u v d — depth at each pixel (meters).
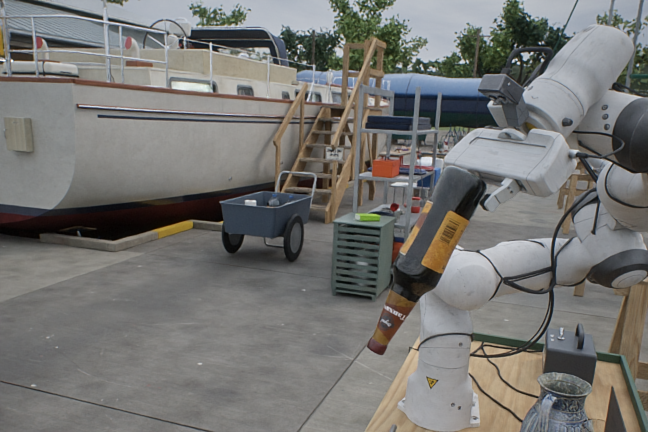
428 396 1.270
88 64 7.567
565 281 1.234
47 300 4.568
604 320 4.654
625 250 1.133
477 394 1.445
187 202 7.354
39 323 4.092
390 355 3.798
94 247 6.198
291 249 5.910
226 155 7.554
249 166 8.098
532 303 5.004
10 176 5.977
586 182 15.398
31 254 5.902
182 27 9.586
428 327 1.246
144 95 6.183
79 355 3.604
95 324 4.115
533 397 1.442
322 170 10.727
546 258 1.209
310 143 9.280
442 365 1.242
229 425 2.882
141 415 2.952
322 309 4.622
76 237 6.311
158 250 6.273
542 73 0.851
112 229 7.167
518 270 1.198
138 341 3.852
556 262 1.202
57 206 5.896
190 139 6.897
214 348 3.790
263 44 11.474
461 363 1.247
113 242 6.153
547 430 1.065
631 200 0.994
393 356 3.784
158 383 3.284
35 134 5.739
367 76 9.295
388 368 3.603
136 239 6.417
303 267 5.835
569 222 8.150
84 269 5.451
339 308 4.663
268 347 3.842
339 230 4.820
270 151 8.482
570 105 0.786
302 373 3.484
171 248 6.384
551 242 1.233
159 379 3.332
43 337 3.854
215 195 7.737
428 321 1.252
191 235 7.066
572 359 1.486
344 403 3.147
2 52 5.687
